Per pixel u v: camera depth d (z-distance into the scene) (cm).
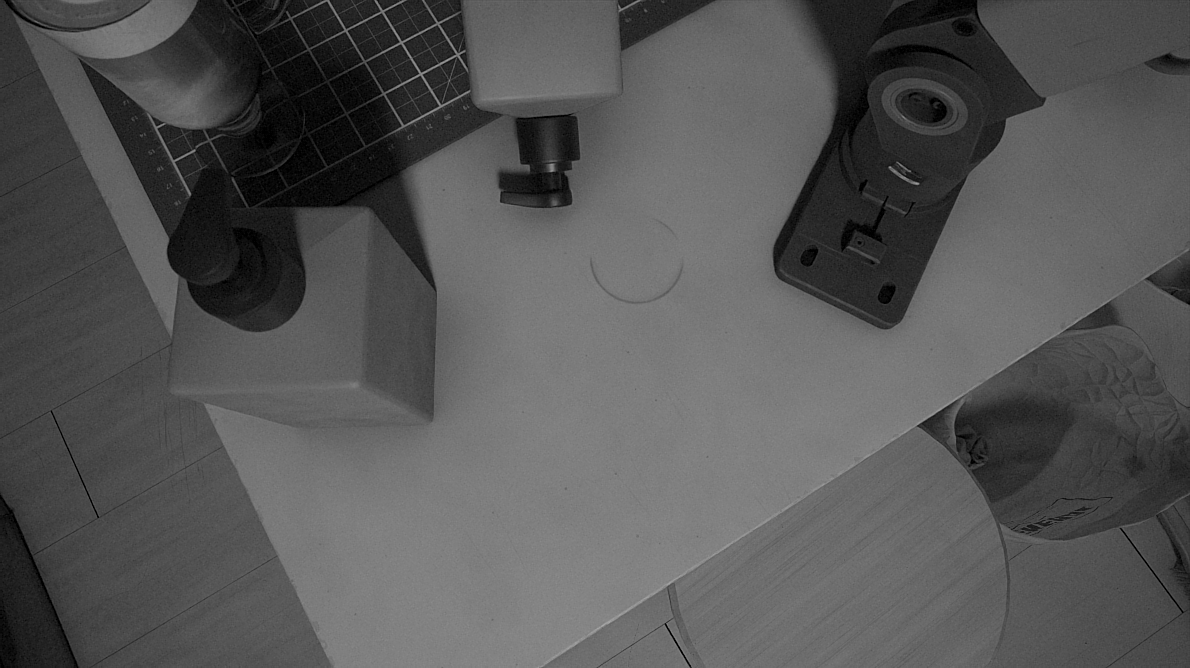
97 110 45.9
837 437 41.3
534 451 41.2
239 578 108.6
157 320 117.3
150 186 44.4
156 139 45.1
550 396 41.8
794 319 42.8
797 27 47.0
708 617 64.7
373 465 41.0
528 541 40.1
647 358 42.3
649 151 45.2
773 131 45.4
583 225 44.1
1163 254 43.6
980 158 37.8
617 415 41.6
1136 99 45.8
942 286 43.2
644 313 42.9
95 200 121.9
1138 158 45.0
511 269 43.5
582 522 40.3
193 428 113.5
